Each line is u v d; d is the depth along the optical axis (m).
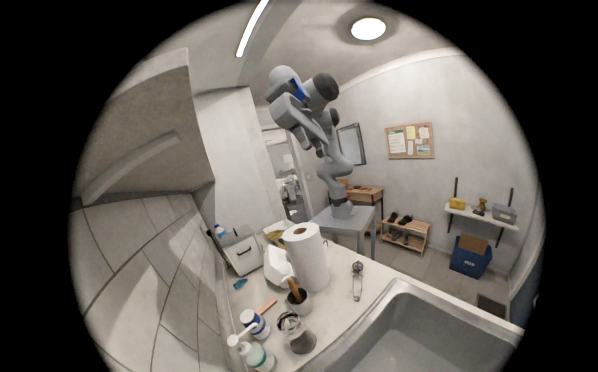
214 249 0.824
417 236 1.720
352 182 2.321
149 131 0.071
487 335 0.146
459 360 0.218
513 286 0.472
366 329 0.331
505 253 0.670
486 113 0.396
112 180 0.070
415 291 0.376
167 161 0.165
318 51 0.694
